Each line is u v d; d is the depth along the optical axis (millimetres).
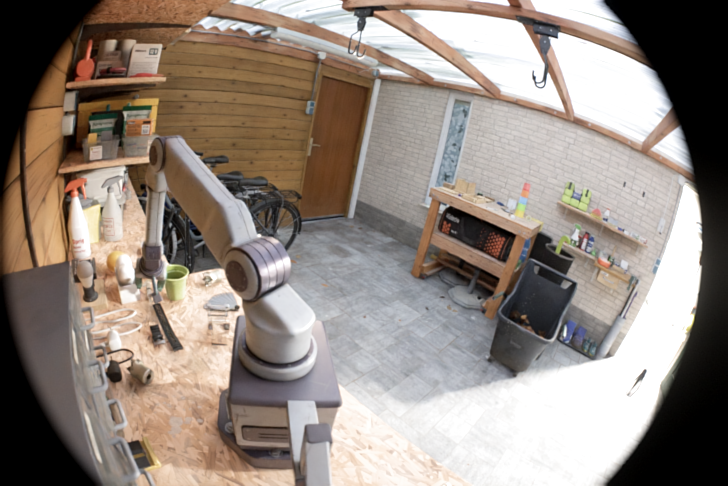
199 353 695
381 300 2950
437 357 2296
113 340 586
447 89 3528
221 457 454
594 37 657
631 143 2032
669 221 1847
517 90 2736
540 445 1470
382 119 4327
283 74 3222
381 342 2375
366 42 2562
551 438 1516
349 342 2312
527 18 797
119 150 1087
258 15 1788
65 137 836
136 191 2615
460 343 2500
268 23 1880
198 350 703
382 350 2288
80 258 876
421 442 1532
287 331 405
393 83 4074
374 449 548
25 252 350
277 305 421
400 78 3922
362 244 4122
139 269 664
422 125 3891
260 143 3442
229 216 425
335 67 3628
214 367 668
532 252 3119
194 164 467
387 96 4189
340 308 2709
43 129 471
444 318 2832
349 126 4312
